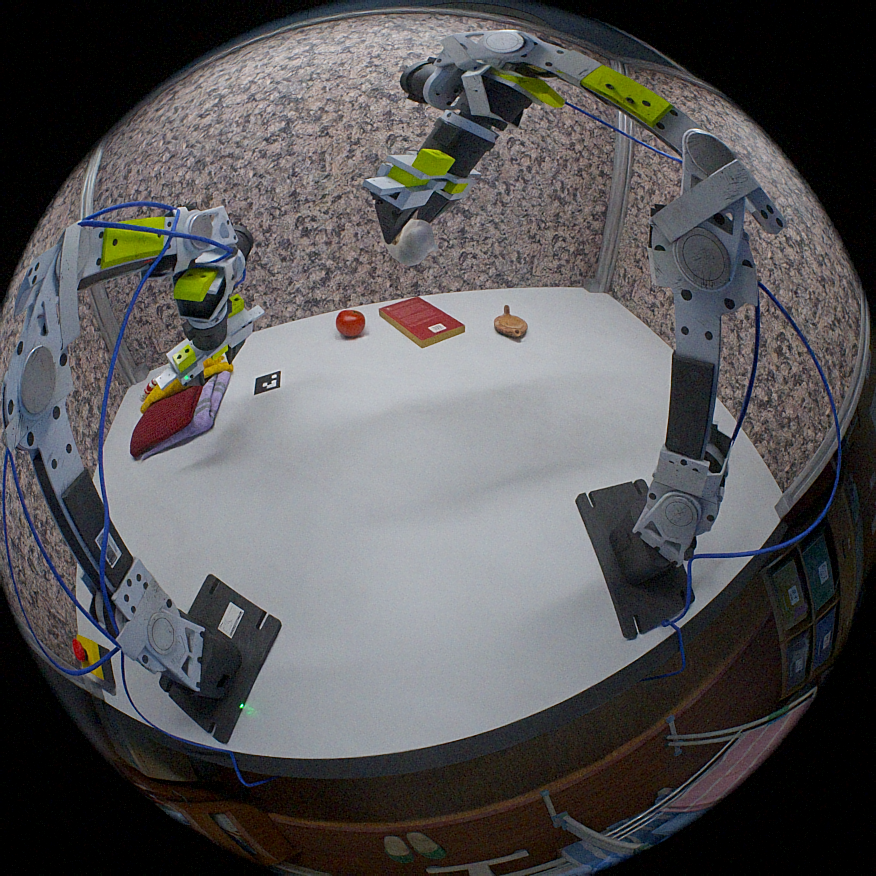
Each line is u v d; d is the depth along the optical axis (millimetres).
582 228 739
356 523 417
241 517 415
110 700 152
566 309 790
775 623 795
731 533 377
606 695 266
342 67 272
